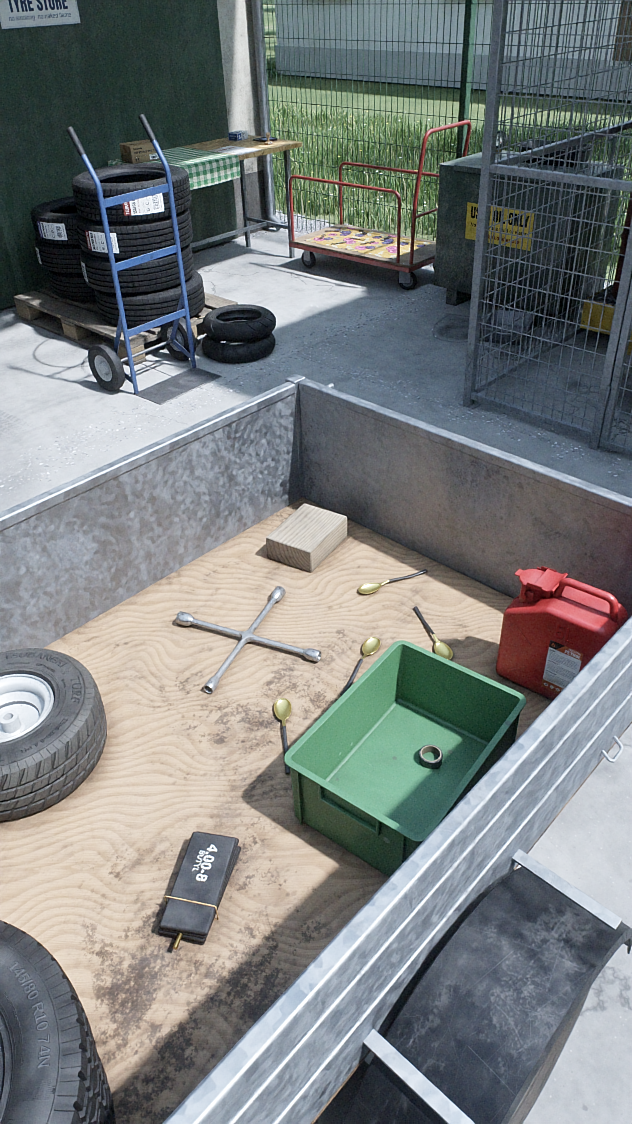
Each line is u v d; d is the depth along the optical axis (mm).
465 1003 1153
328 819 1451
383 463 2153
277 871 1440
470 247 4739
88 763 1591
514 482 1877
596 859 1907
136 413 3920
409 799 1553
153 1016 1244
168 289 4417
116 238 4162
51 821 1536
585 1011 1633
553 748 1306
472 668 1846
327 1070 1065
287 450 2322
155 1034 1223
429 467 2043
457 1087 1101
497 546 2006
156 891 1414
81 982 1289
